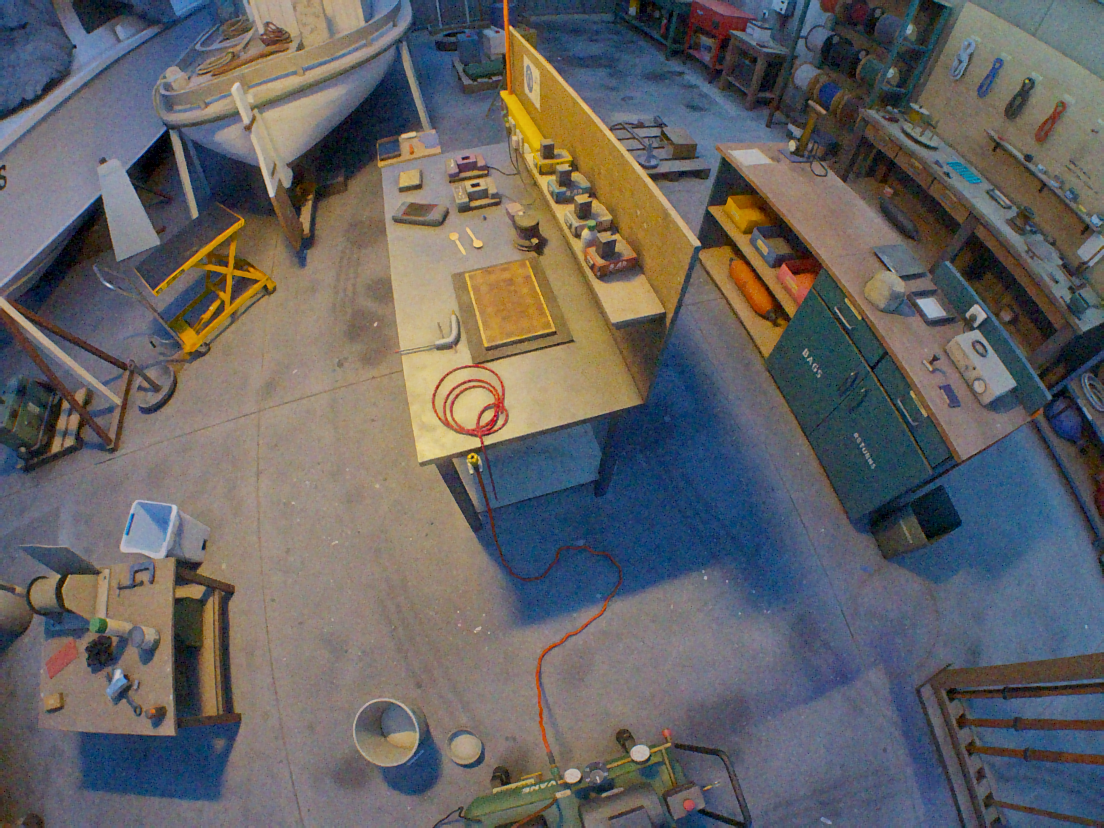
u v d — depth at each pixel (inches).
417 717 61.49
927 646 70.61
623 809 42.30
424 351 58.85
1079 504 83.77
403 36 107.47
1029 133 79.22
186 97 77.64
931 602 74.89
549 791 50.31
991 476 88.51
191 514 82.15
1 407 72.89
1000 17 71.05
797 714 66.63
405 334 60.24
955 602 74.44
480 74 169.84
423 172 80.06
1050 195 80.42
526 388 56.25
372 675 69.90
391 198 75.92
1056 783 52.01
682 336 105.90
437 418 54.09
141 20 104.00
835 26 125.25
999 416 55.70
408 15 118.20
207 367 100.79
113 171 103.24
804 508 85.59
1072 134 67.77
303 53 80.92
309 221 117.73
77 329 109.33
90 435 90.44
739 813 58.75
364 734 59.37
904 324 63.91
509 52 65.33
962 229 94.58
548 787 51.14
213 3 170.43
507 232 70.57
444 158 82.54
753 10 160.21
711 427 94.30
